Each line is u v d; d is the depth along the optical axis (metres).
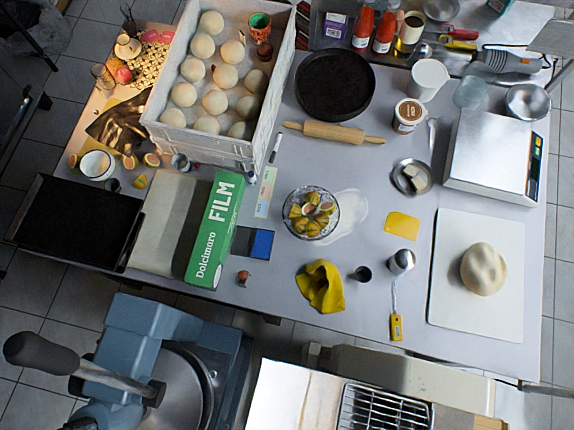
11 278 2.330
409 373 0.976
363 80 1.596
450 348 1.302
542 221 1.436
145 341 0.945
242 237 1.436
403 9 1.771
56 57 2.842
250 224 1.455
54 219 1.444
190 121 1.453
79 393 0.935
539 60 1.585
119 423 0.920
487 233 1.410
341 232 1.438
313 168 1.523
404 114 1.472
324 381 1.023
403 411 0.947
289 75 1.664
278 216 1.463
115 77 1.676
